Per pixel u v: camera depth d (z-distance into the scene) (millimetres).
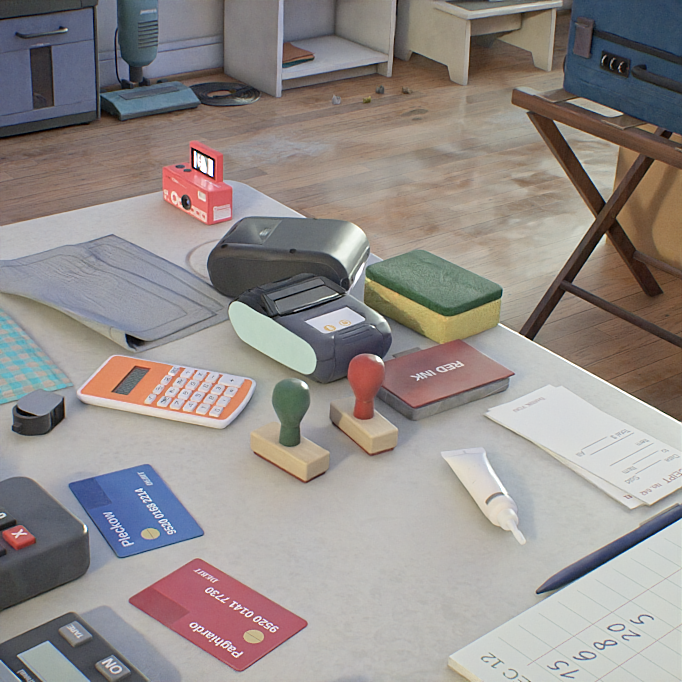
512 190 3416
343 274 1062
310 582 782
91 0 3548
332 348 964
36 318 1056
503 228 3197
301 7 4253
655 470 899
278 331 985
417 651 733
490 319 1068
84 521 824
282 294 1009
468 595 778
